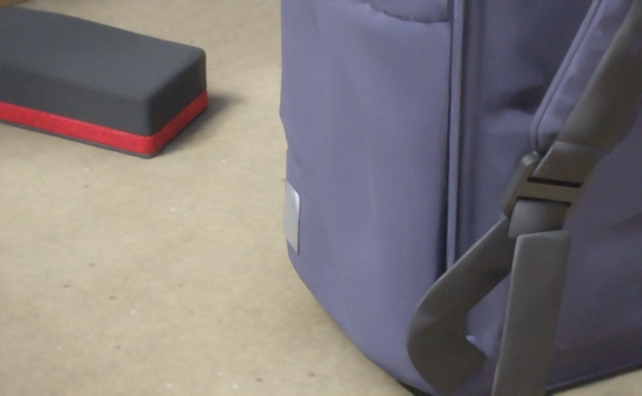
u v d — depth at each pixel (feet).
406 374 2.112
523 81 1.889
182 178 2.721
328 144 2.056
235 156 2.794
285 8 2.142
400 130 1.914
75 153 2.790
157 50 2.865
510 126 1.917
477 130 1.910
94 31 2.919
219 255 2.509
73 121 2.804
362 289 2.084
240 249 2.526
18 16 2.970
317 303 2.398
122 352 2.274
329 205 2.105
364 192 2.028
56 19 2.955
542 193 1.880
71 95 2.778
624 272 2.129
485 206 1.973
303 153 2.160
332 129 2.035
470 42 1.837
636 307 2.177
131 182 2.705
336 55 1.978
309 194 2.178
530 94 1.908
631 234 2.103
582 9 1.868
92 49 2.853
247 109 2.955
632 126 1.868
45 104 2.813
